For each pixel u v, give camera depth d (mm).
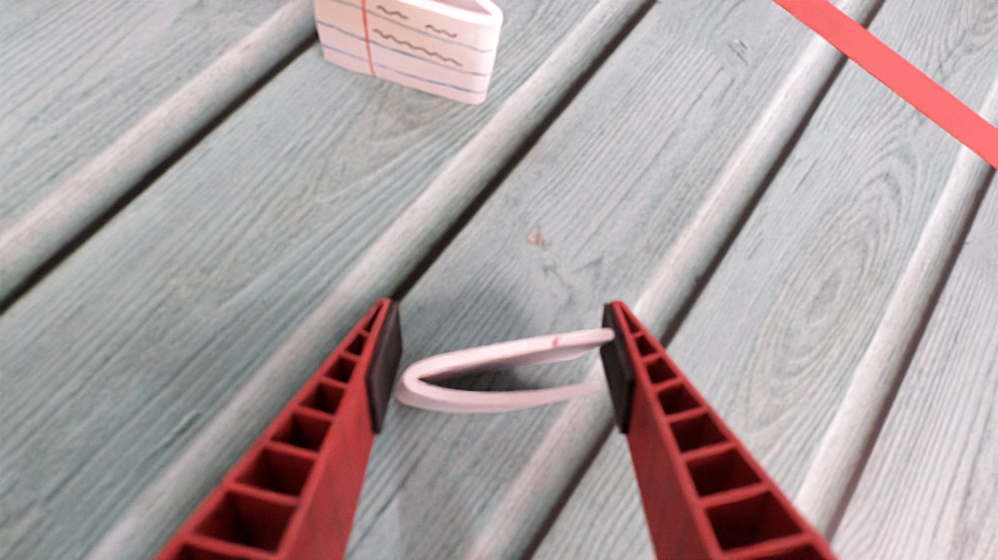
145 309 149
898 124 221
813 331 188
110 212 153
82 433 139
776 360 183
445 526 150
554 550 154
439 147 178
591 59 199
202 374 147
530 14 199
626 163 191
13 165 151
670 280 182
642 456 114
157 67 167
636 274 181
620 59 202
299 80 175
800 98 214
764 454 173
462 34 154
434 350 161
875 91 223
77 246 149
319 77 176
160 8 172
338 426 100
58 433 138
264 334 153
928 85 229
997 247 214
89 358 143
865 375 188
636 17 208
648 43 206
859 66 225
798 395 181
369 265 164
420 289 165
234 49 173
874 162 213
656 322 178
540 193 181
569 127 190
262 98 171
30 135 154
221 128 166
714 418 103
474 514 152
